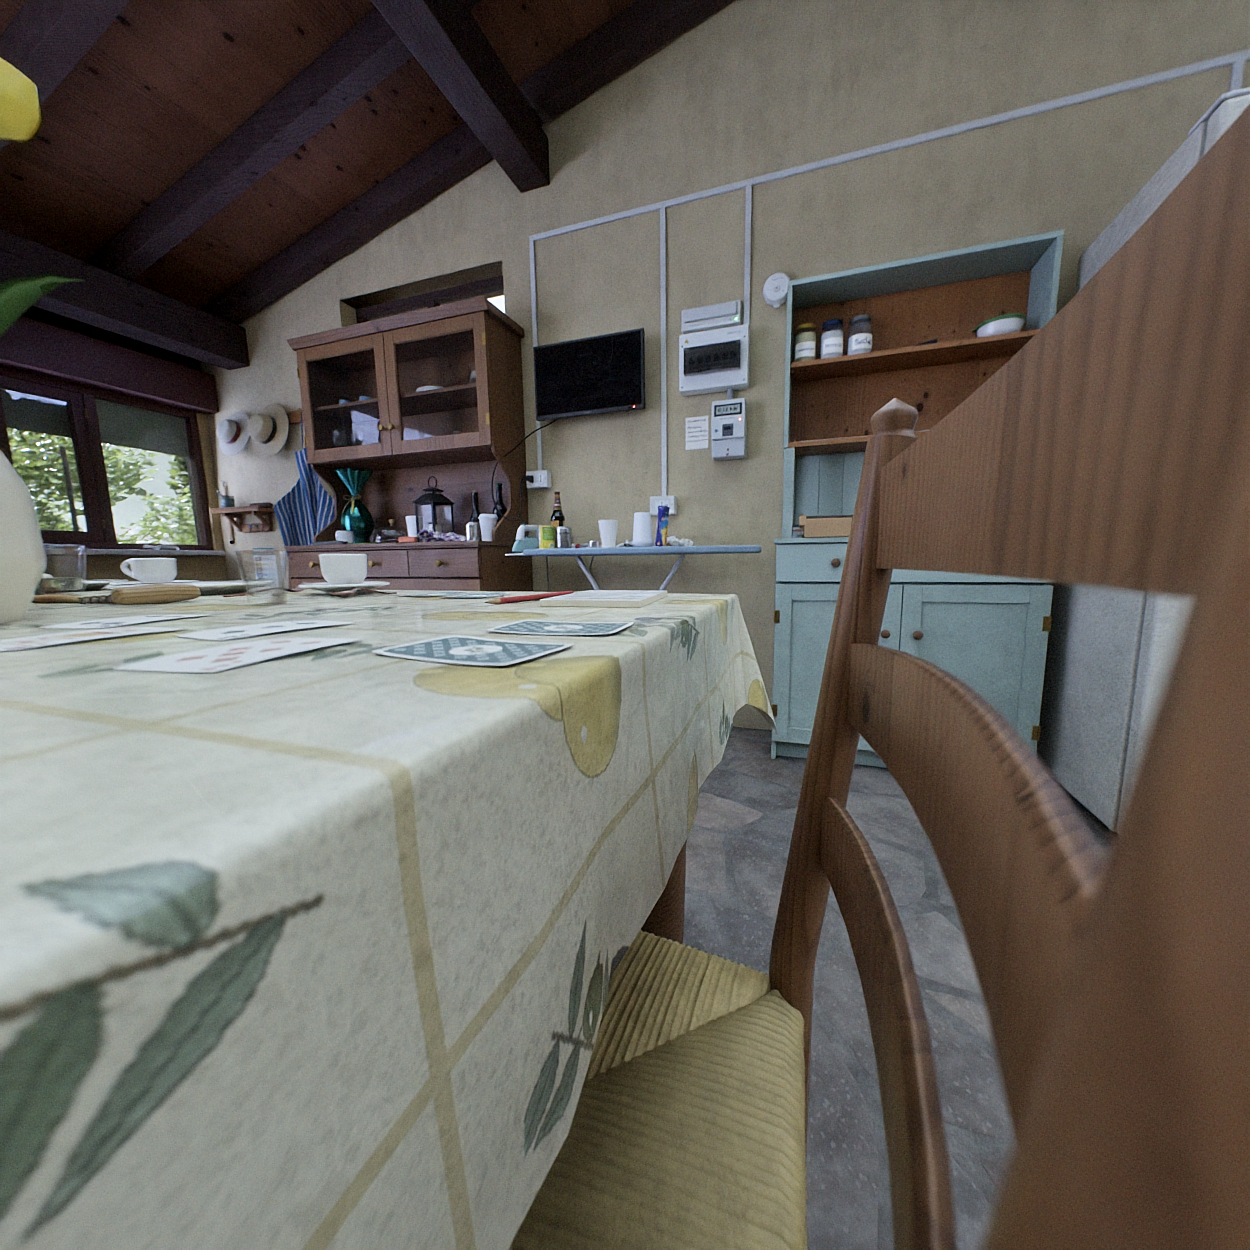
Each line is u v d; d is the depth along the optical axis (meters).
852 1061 0.773
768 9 1.897
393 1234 0.102
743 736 2.191
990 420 0.186
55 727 0.136
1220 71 1.531
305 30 1.802
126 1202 0.064
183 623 0.376
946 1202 0.128
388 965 0.104
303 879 0.087
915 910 1.102
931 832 0.196
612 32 1.996
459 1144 0.121
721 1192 0.267
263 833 0.082
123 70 1.792
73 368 2.525
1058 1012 0.052
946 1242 0.121
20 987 0.055
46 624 0.380
